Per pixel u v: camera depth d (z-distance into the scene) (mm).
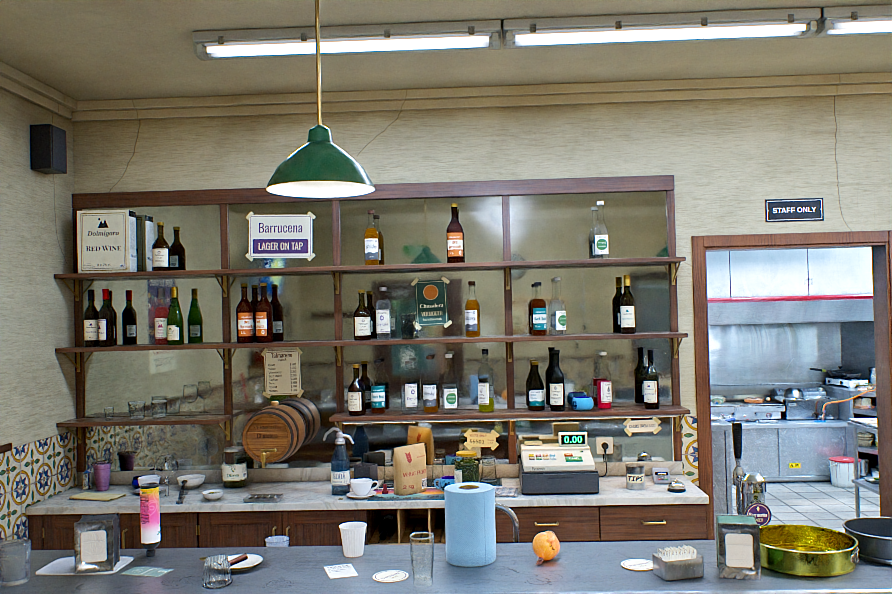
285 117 4372
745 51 3805
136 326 4376
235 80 4061
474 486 2308
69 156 4371
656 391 4103
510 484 4112
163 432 4362
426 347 4317
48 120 4168
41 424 4029
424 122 4344
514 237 4307
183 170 4389
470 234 4316
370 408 4323
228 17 3210
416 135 4344
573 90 4257
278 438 3990
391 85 4220
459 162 4334
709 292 7869
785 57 3912
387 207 4335
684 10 3259
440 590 2033
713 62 3963
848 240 4241
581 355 4286
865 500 7315
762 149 4276
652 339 4273
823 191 4261
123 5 3061
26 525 3876
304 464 4332
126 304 4380
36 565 2330
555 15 3278
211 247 4367
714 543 2377
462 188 4301
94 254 4222
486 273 4310
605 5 3184
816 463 8133
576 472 3862
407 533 4011
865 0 3201
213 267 4365
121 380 4375
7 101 3810
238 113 4351
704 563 2194
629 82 4247
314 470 4317
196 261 4369
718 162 4283
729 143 4283
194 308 4366
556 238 4299
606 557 2269
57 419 4180
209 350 4359
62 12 3114
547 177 4315
